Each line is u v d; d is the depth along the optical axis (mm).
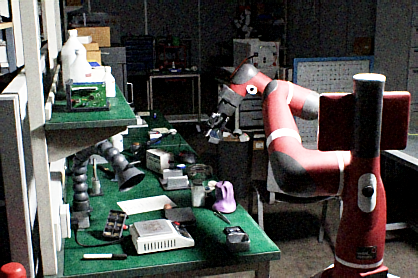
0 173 1743
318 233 3805
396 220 4023
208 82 11861
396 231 3825
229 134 4662
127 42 12237
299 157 1557
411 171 4271
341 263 1552
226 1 13186
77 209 2108
